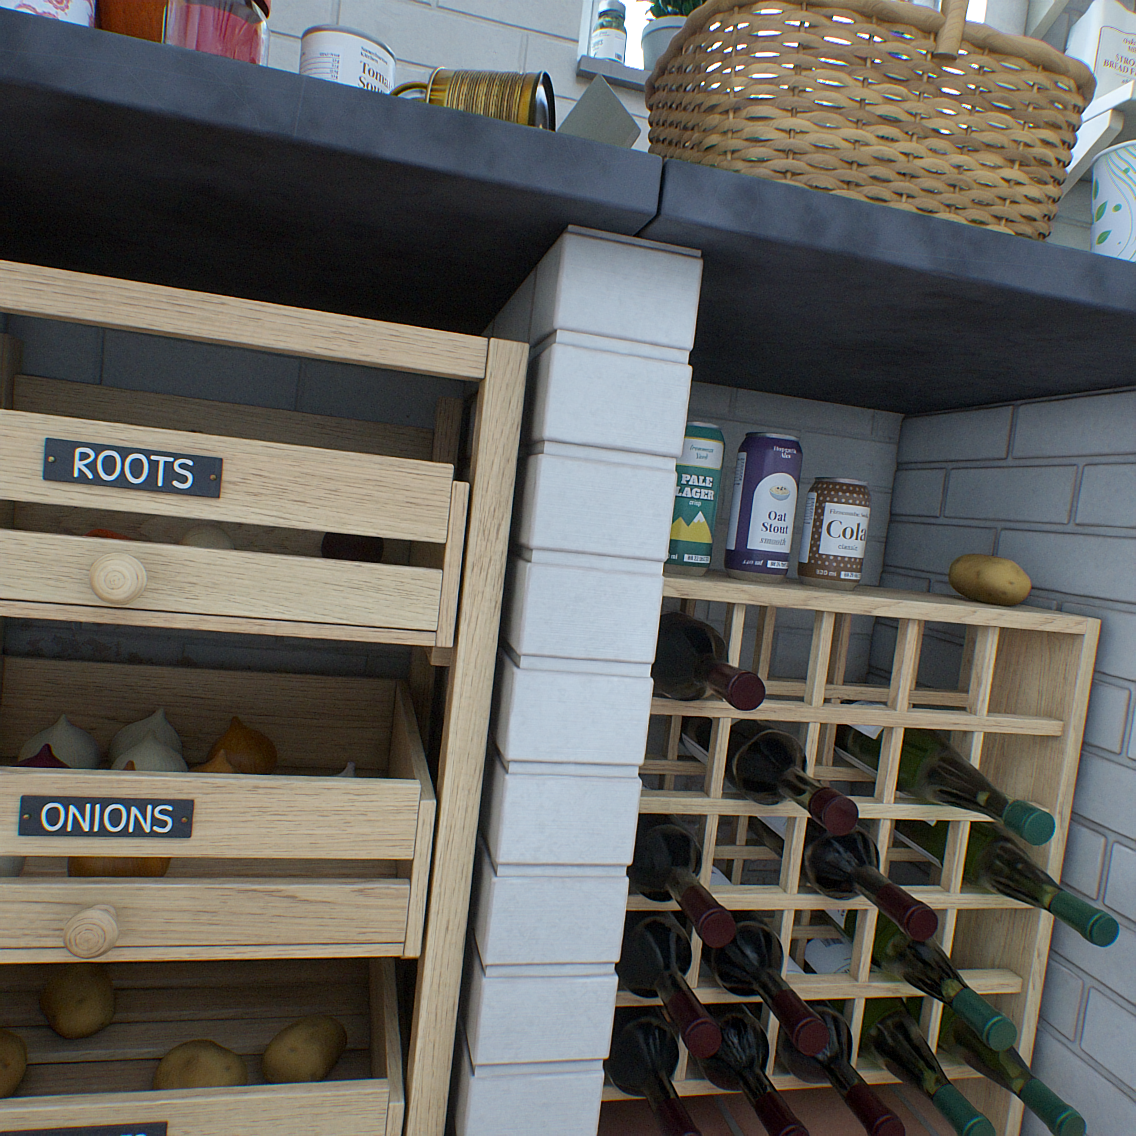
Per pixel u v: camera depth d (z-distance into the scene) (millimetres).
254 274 861
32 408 946
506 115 612
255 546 995
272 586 610
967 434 1147
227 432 996
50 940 597
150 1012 924
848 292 688
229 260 815
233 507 598
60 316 564
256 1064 861
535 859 635
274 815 625
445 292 845
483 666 648
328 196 600
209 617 604
